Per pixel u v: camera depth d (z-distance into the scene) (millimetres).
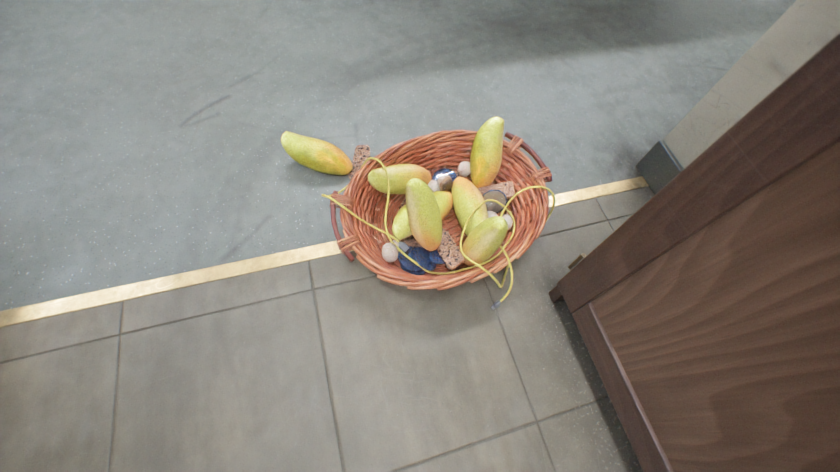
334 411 654
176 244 765
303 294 743
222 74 992
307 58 1050
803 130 301
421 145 843
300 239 796
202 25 1073
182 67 991
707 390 445
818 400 337
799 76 297
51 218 766
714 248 401
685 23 1309
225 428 626
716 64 1216
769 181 332
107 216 779
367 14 1165
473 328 743
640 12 1314
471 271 709
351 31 1120
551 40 1191
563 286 690
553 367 722
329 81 1016
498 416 673
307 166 843
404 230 761
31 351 653
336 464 617
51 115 882
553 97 1070
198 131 900
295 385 666
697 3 1376
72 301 695
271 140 907
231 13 1108
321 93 993
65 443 598
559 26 1230
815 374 335
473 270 714
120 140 868
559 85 1096
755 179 341
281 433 630
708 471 468
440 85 1048
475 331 740
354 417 651
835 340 316
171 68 985
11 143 838
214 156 871
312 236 801
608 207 909
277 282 749
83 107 901
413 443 641
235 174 854
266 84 990
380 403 665
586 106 1066
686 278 442
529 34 1195
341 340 709
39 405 618
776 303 353
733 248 381
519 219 828
